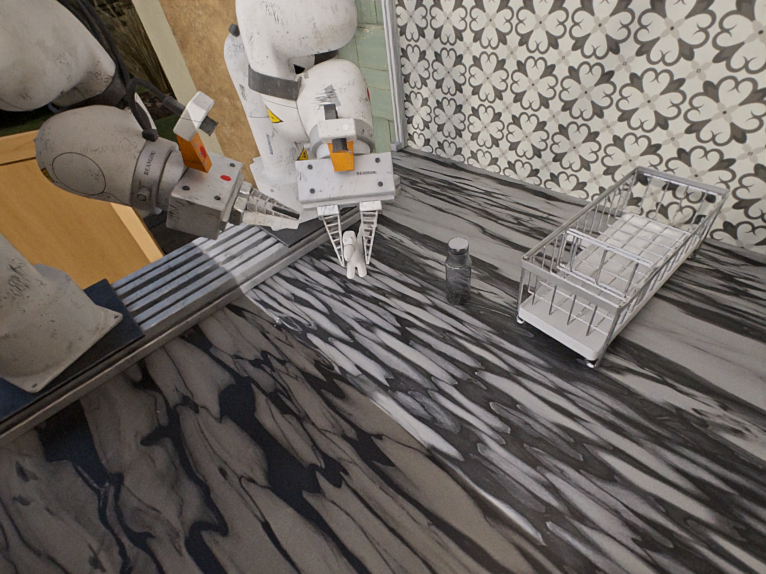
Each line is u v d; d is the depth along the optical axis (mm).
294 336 548
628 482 367
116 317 546
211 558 360
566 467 383
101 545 379
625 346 475
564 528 346
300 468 411
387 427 434
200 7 1371
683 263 566
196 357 540
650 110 564
